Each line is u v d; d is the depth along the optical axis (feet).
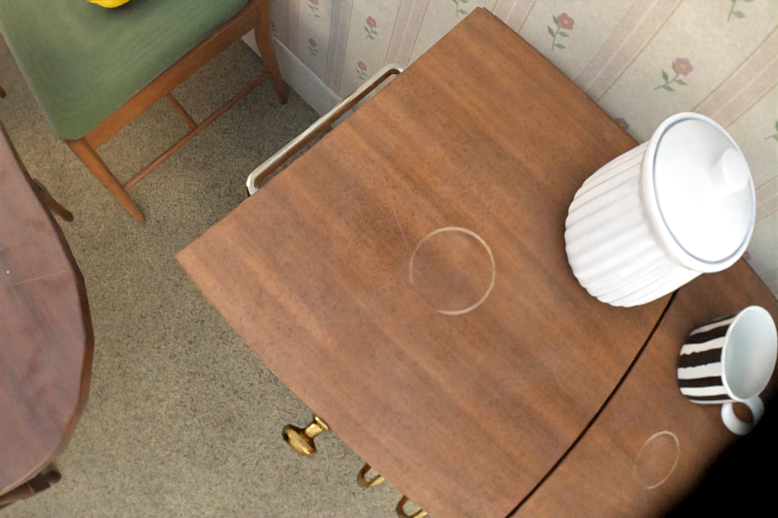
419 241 1.292
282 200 1.350
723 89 1.243
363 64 3.134
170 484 2.565
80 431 2.718
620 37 1.532
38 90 2.473
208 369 3.062
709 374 0.861
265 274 1.241
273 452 2.748
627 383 1.030
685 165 0.865
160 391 2.951
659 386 1.007
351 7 2.857
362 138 1.451
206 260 1.256
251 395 2.974
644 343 1.111
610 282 1.039
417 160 1.417
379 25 2.742
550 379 1.067
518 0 1.850
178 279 3.404
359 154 1.425
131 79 2.531
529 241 1.283
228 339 3.187
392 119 1.484
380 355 1.130
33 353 1.024
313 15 3.267
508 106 1.512
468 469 0.948
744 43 1.101
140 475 2.582
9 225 1.203
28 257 1.161
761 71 1.081
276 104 4.179
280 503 2.529
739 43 1.118
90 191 3.728
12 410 0.929
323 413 1.048
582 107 1.513
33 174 3.773
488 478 0.927
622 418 0.972
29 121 4.028
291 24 3.602
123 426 2.780
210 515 2.449
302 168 1.400
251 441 2.788
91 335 1.103
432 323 1.172
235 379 3.032
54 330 1.064
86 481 2.499
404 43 2.655
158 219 3.638
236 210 1.332
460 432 1.008
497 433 0.998
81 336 1.064
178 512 2.443
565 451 0.945
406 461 0.972
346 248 1.282
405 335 1.157
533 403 1.034
